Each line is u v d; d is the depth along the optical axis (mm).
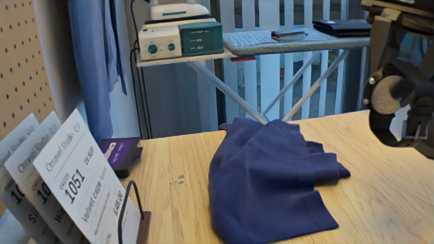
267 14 1656
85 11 537
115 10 831
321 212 347
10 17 337
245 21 1630
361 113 597
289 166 409
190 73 1723
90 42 557
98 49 618
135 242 316
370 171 417
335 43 1261
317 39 1306
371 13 341
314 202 356
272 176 390
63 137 260
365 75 2093
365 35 1332
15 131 264
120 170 435
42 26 485
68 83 608
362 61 1830
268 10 1650
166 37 1196
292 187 390
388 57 304
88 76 565
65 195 231
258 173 396
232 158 409
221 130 584
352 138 508
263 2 1622
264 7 1635
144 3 1626
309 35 1390
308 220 337
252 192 378
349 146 485
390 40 314
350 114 596
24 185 219
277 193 388
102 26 706
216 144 521
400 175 400
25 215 237
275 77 1818
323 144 498
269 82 1811
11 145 252
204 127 1970
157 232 339
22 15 371
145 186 422
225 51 1301
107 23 722
